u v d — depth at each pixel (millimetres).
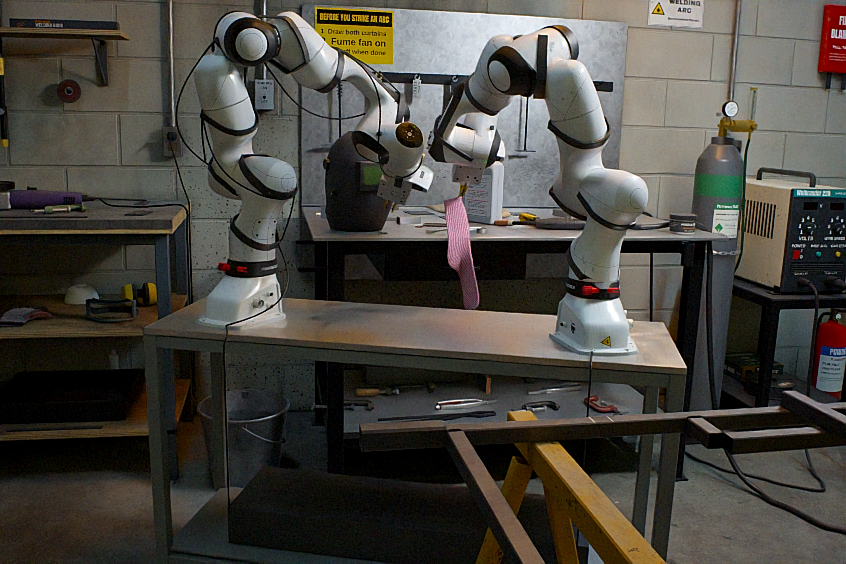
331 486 2041
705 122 3336
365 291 3195
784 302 2828
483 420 2602
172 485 2550
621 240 1720
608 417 1170
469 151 2002
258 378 3181
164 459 1850
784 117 3404
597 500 961
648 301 3457
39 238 2361
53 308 2716
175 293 3002
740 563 2170
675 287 3465
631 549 848
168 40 2834
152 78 2874
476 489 941
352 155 2287
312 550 1896
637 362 1619
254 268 1850
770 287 2954
